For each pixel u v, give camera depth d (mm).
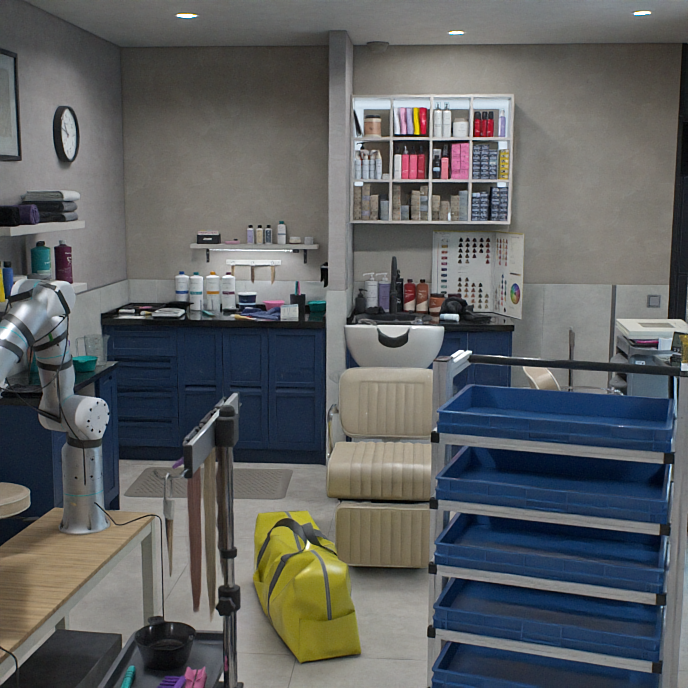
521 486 2618
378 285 6509
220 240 6530
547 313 6449
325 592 3560
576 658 2621
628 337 5145
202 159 6485
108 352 6112
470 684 2755
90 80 5847
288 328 6000
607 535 2944
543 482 2875
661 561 2595
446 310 6110
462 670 2910
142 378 6127
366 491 4312
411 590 4232
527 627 2676
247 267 6569
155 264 6615
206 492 1943
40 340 3035
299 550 3949
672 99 6196
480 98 6120
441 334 5156
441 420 2675
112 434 5110
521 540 2930
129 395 6143
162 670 2073
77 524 3125
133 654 2153
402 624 3901
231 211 6521
